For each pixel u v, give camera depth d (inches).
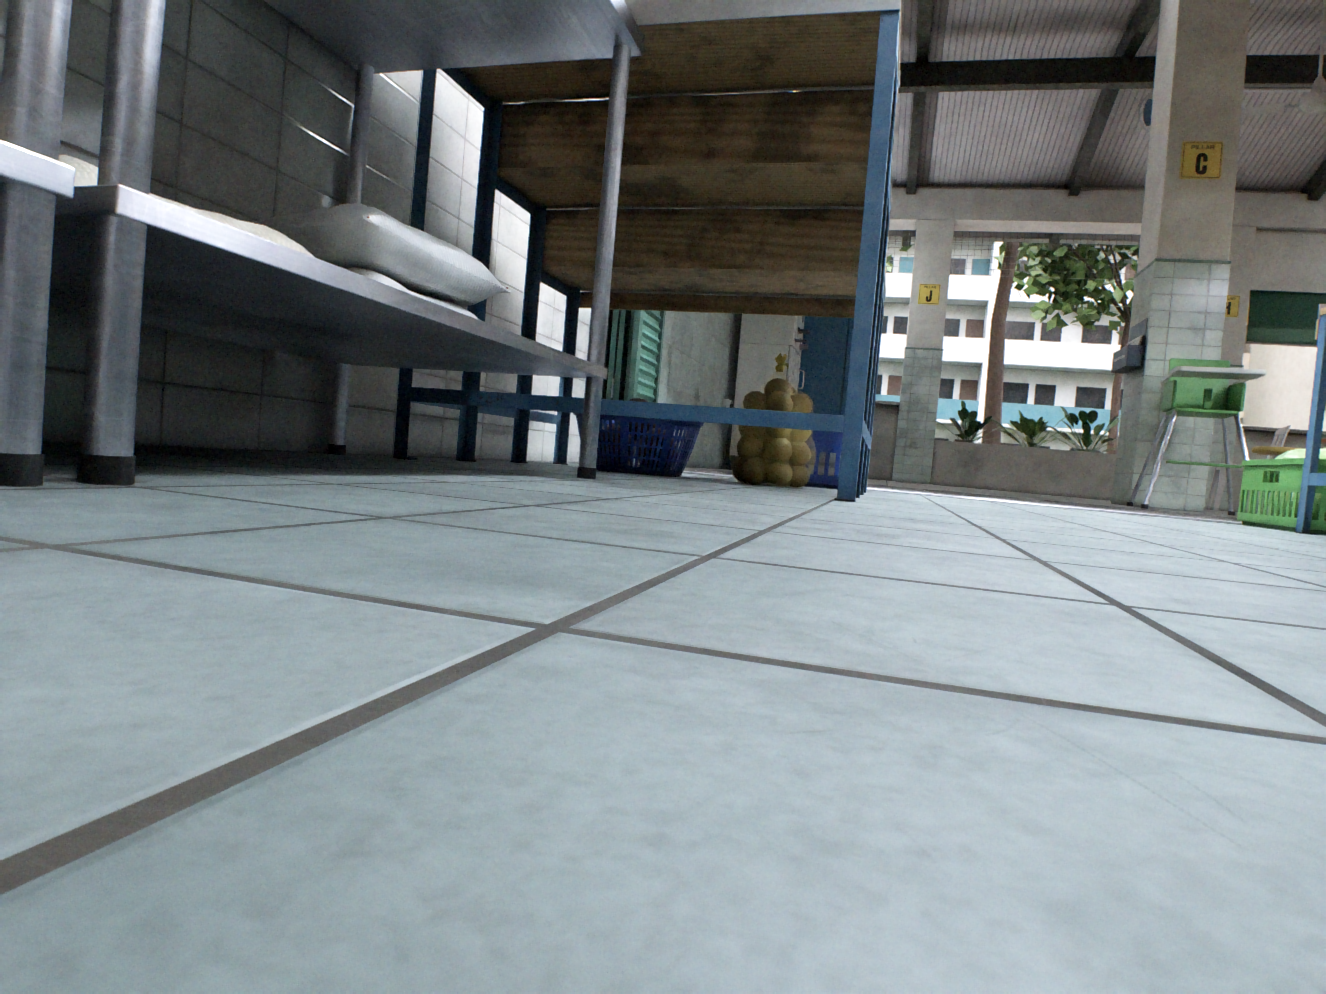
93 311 19.87
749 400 76.45
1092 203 320.42
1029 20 249.66
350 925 3.10
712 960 3.09
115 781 4.10
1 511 13.66
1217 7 176.50
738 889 3.64
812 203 74.43
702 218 78.21
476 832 3.96
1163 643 10.75
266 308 34.05
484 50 54.96
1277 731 6.87
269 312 35.22
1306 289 303.37
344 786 4.33
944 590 14.24
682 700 6.46
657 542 18.14
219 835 3.67
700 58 61.00
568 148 70.15
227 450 49.78
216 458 38.64
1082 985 3.09
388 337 41.05
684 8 55.46
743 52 59.51
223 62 47.98
